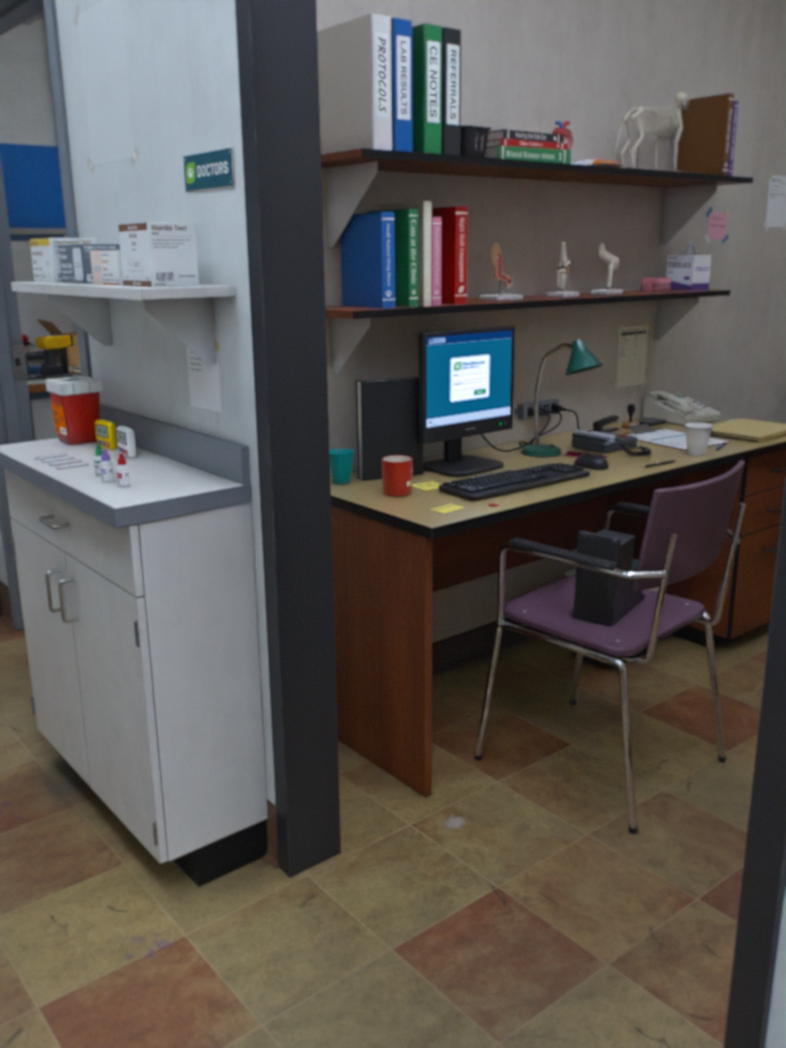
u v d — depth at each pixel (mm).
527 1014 1726
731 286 3794
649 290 3257
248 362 1863
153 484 1944
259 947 1900
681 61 3308
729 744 2662
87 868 2151
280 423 1839
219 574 1943
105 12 2071
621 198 3261
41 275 2243
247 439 1922
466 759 2597
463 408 2693
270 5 1643
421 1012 1733
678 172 2967
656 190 3371
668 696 2952
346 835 2263
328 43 2304
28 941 1924
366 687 2536
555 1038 1673
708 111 3224
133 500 1818
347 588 2521
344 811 2361
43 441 2410
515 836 2253
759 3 3520
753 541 3183
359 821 2319
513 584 3330
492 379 2742
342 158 2275
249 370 1865
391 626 2393
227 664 2003
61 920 1984
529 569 3368
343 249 2525
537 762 2578
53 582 2229
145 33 1947
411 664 2355
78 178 2351
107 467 1956
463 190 2806
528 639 3398
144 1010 1745
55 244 2164
